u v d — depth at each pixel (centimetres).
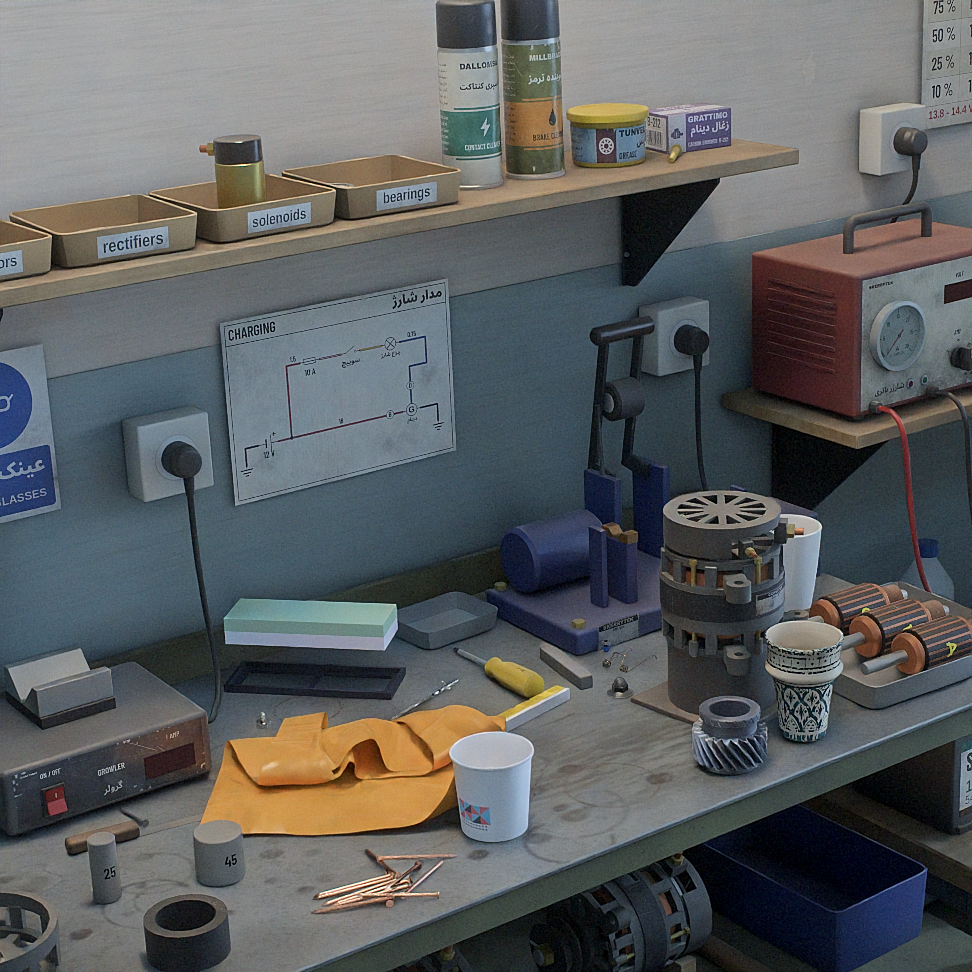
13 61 204.3
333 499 238.8
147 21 211.5
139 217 211.0
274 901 183.9
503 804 191.0
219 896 185.2
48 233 194.7
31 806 196.3
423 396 242.0
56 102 207.9
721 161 234.5
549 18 223.7
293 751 204.9
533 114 226.3
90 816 201.0
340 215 211.5
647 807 197.8
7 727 203.5
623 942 223.2
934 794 258.0
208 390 225.8
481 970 241.9
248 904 183.6
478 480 250.5
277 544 235.8
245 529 232.8
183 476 217.9
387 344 237.3
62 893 186.9
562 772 205.6
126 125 212.9
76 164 210.8
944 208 286.6
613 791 201.3
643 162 236.0
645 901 225.8
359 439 238.2
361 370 236.1
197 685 229.8
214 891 186.1
